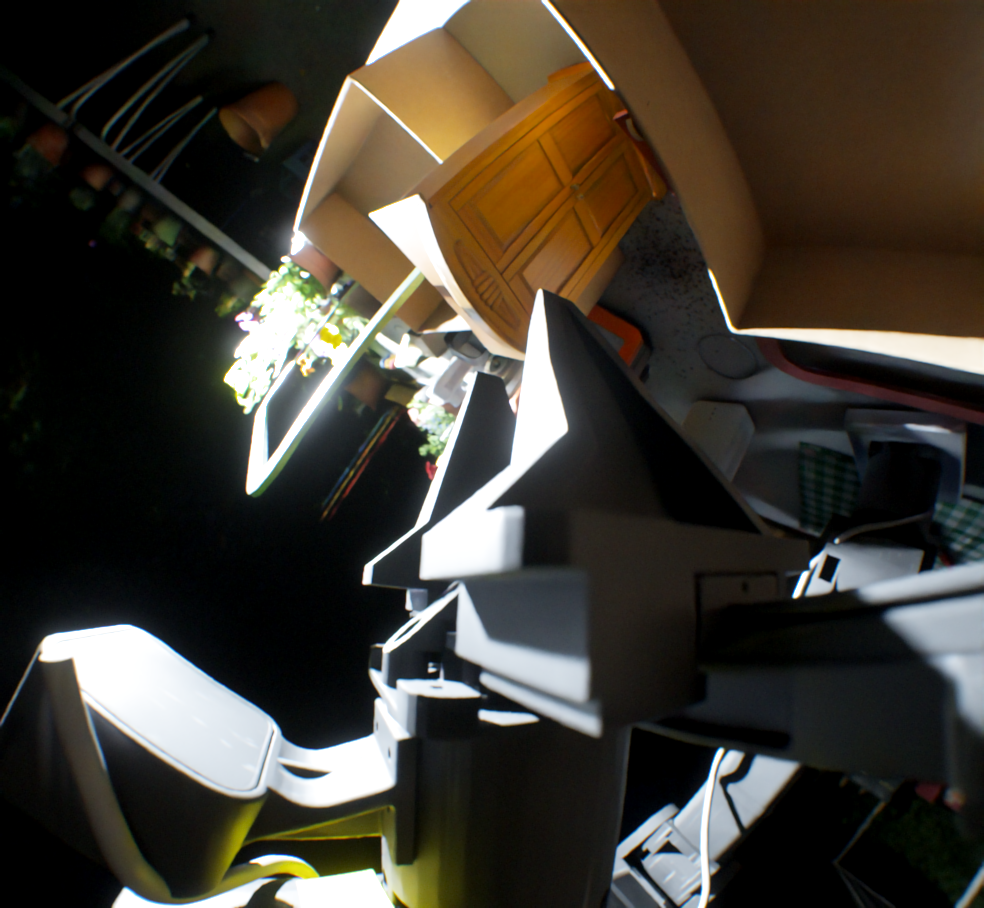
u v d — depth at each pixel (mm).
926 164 58
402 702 51
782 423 281
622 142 138
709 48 79
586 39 68
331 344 503
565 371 68
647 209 192
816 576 167
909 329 85
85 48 780
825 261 125
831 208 106
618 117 98
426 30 130
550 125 112
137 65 890
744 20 61
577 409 58
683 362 314
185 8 547
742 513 59
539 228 131
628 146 142
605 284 240
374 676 77
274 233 2150
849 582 148
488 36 123
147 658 55
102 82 528
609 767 54
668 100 91
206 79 944
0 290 1662
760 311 144
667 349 314
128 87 1105
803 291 130
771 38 61
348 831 52
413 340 637
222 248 1053
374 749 67
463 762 51
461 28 123
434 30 123
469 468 122
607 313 300
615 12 68
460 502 118
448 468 119
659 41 80
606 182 144
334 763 61
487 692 66
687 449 69
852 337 105
